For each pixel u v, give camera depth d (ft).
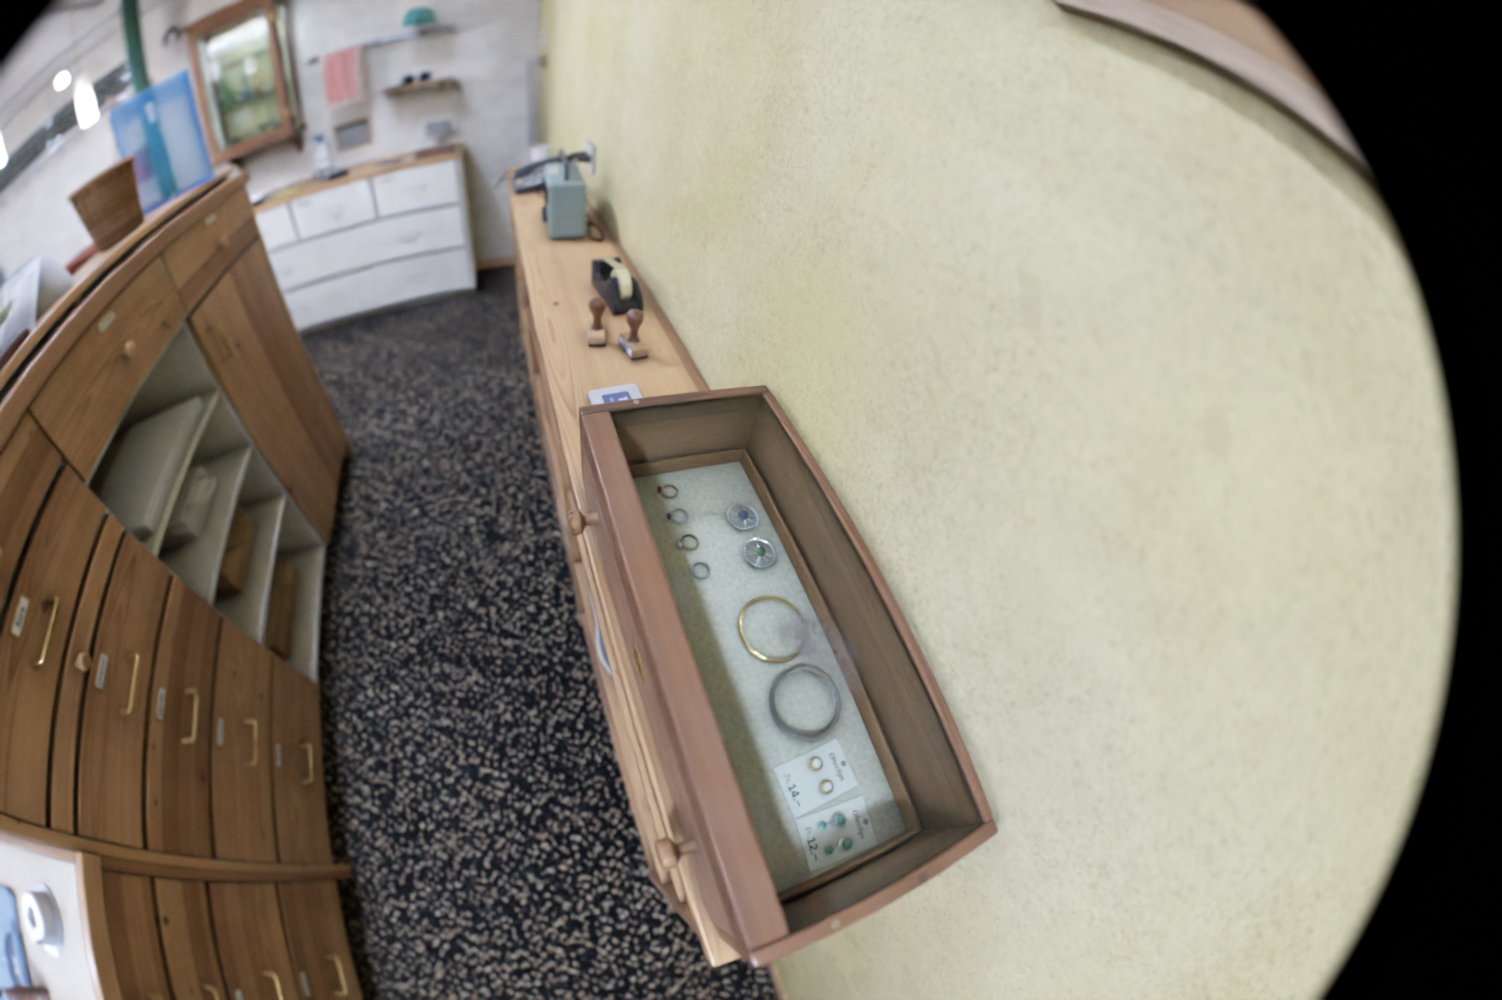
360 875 3.163
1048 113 0.437
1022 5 0.322
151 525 1.981
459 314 7.951
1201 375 0.379
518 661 4.526
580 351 2.423
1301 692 0.228
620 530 1.296
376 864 3.254
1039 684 0.814
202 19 1.971
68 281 1.037
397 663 4.364
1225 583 0.389
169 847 1.340
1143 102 0.256
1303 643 0.235
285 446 3.870
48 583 1.001
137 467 2.149
